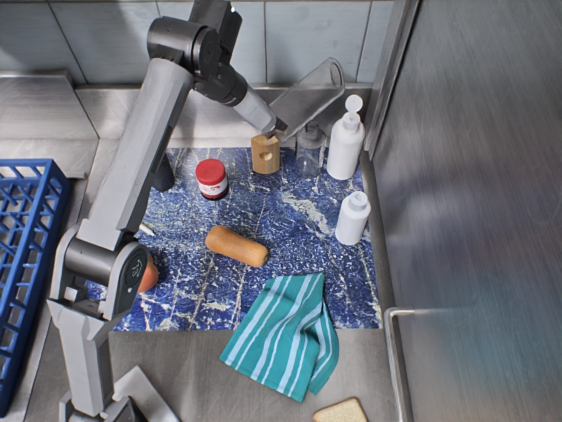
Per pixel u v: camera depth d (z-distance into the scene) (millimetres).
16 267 787
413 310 707
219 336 820
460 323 530
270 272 888
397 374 655
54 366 792
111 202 480
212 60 536
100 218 478
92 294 863
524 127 391
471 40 494
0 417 736
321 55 896
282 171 1023
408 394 767
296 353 773
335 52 890
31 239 836
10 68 916
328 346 795
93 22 825
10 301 766
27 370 788
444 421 584
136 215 495
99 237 474
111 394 579
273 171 1016
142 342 814
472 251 496
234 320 836
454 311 548
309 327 818
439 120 592
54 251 914
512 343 414
